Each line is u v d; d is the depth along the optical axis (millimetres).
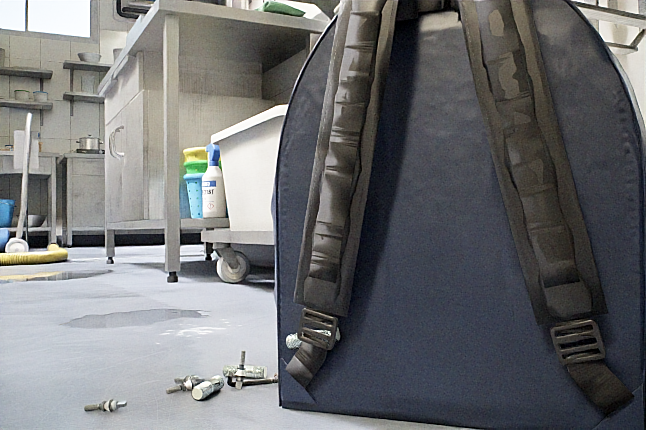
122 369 763
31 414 579
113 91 2947
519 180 474
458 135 530
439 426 531
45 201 6600
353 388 561
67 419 563
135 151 2464
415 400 540
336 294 543
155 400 623
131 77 2540
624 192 481
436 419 535
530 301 506
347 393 564
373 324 556
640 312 476
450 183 532
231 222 1888
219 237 1791
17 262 3073
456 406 527
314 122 580
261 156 1625
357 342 560
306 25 2192
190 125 2412
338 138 527
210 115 2447
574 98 496
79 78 6779
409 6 542
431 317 536
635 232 478
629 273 479
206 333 1020
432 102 539
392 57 553
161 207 2355
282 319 589
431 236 537
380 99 518
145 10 7033
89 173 6189
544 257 473
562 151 466
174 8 1992
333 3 2063
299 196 584
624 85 483
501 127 481
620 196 482
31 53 6578
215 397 632
